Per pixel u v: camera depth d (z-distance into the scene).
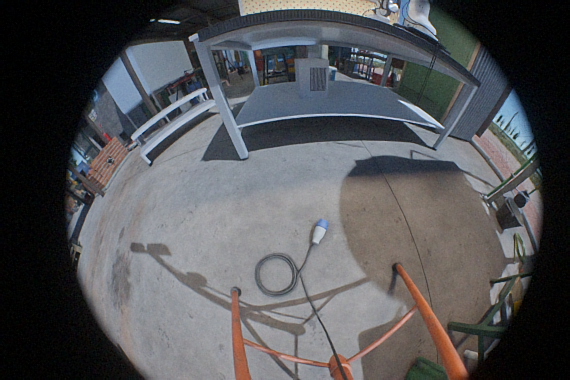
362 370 0.262
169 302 0.382
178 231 0.585
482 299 0.273
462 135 1.070
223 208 0.655
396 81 2.024
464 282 0.364
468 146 1.091
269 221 0.611
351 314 0.398
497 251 0.378
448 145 1.009
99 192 0.773
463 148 1.030
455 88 0.617
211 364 0.259
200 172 0.819
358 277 0.471
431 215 0.587
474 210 0.574
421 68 0.885
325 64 0.634
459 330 0.209
